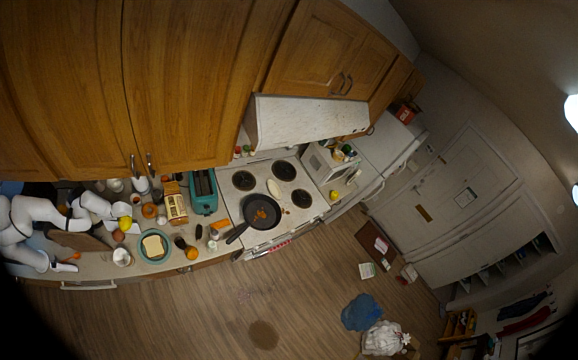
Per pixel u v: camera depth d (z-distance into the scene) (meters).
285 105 0.615
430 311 1.091
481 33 0.480
